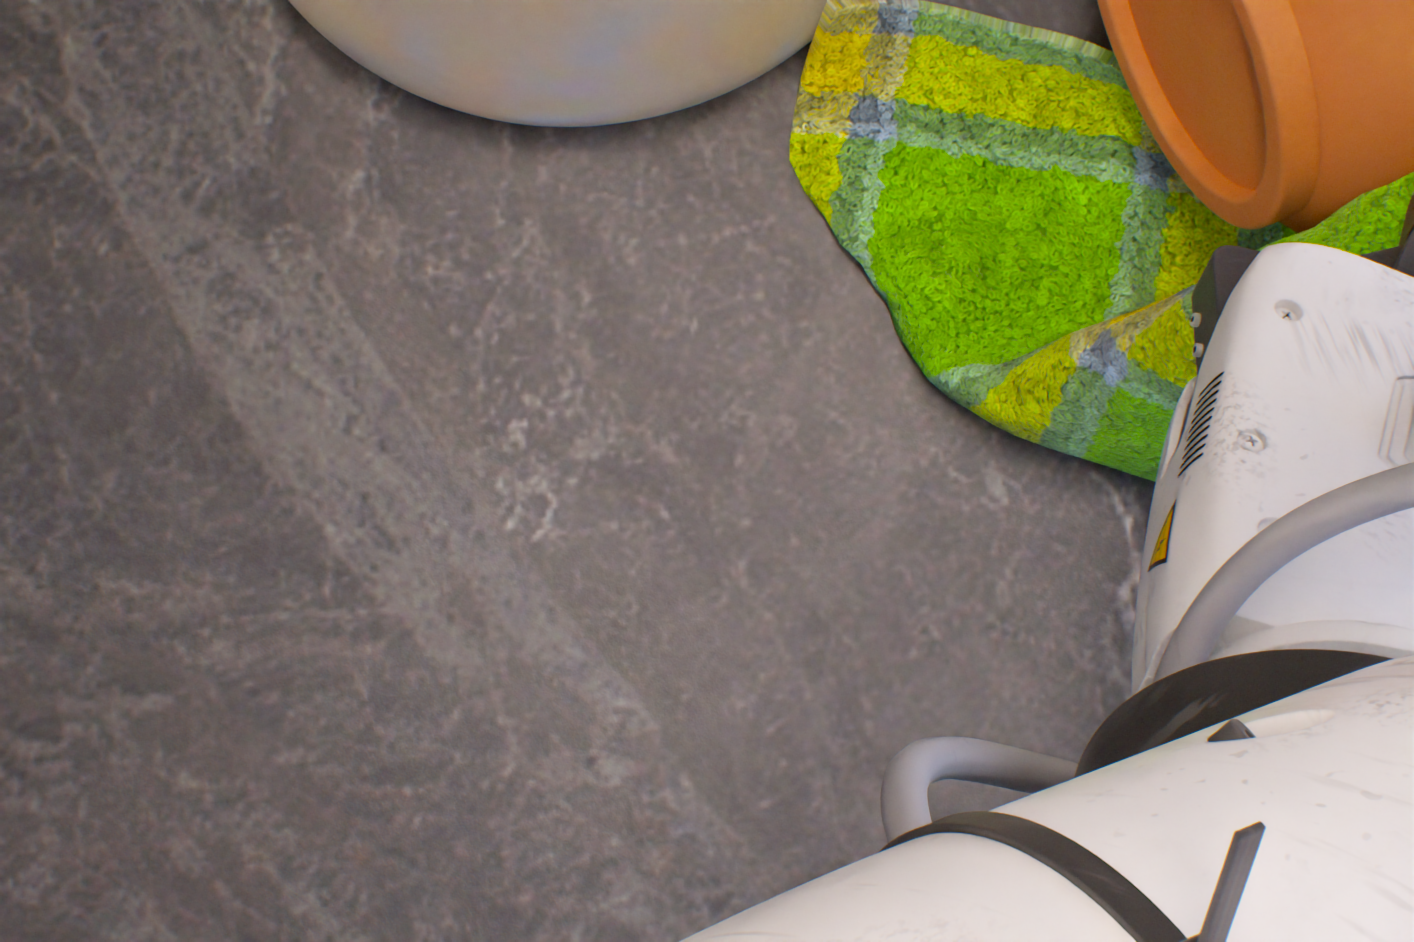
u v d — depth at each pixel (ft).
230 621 2.891
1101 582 2.887
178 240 2.931
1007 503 2.896
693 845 2.864
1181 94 2.726
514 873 2.863
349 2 2.831
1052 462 2.900
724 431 2.906
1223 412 2.126
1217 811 1.290
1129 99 2.893
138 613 2.893
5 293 2.927
